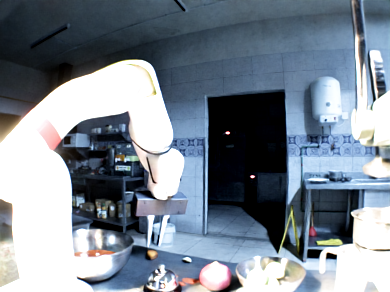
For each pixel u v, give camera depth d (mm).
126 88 386
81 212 3929
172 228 3067
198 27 3653
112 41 4025
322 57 2978
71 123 427
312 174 2972
